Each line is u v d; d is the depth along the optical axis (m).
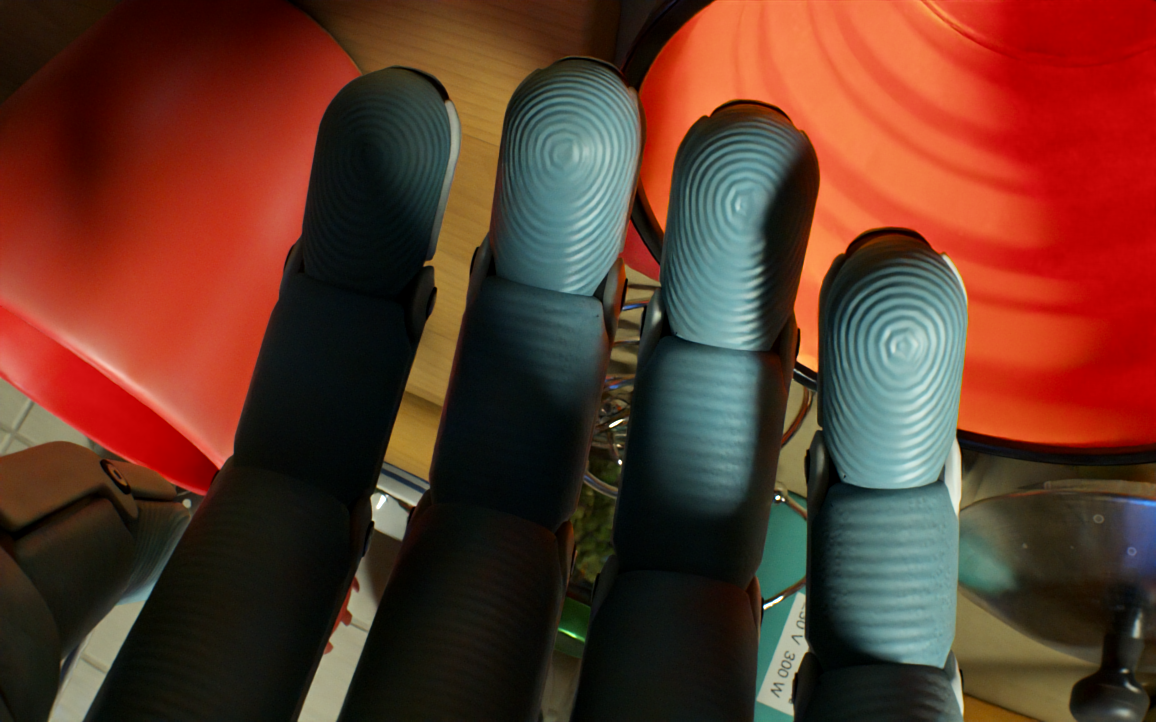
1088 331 0.143
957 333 0.073
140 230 0.175
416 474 0.432
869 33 0.159
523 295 0.099
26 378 0.246
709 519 0.092
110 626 0.549
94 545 0.075
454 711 0.080
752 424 0.093
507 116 0.094
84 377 0.253
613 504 0.412
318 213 0.094
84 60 0.190
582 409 0.102
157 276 0.175
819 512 0.084
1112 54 0.152
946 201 0.160
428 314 0.104
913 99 0.162
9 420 0.597
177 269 0.179
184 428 0.179
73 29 0.262
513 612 0.091
